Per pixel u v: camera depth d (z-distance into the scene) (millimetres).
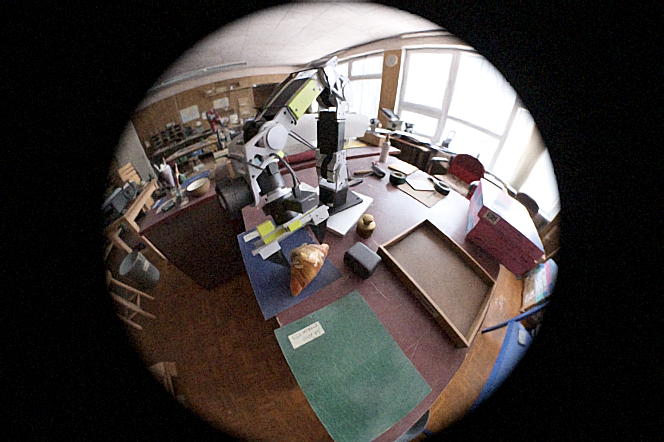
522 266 294
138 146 1601
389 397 173
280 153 281
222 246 847
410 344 249
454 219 557
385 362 227
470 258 370
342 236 462
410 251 426
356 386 195
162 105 2035
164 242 561
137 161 1755
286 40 1652
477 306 280
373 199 624
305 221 331
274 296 329
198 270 819
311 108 4554
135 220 1600
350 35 1526
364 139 1296
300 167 826
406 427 120
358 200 564
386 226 510
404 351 240
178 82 1867
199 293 959
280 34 1379
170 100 2120
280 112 194
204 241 742
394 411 149
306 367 222
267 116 222
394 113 2365
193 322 778
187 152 1870
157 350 515
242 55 1909
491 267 371
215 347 695
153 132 2223
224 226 778
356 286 357
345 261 395
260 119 219
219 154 2512
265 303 314
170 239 581
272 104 215
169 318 735
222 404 427
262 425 389
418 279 359
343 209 528
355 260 357
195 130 3051
